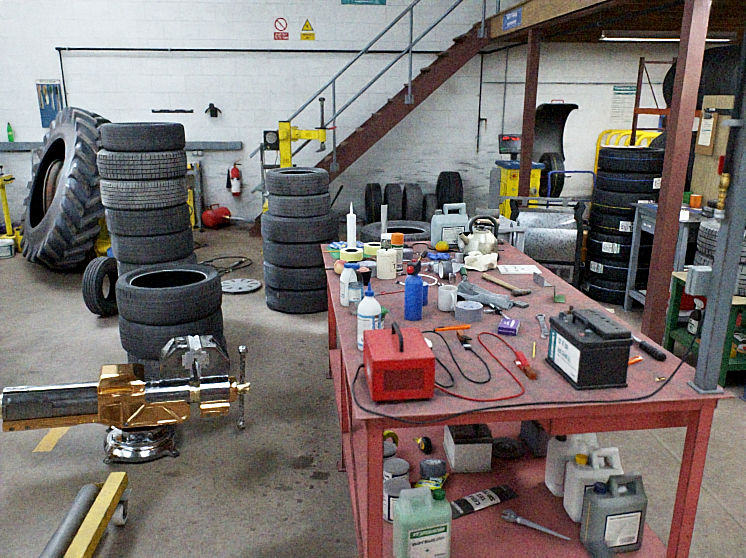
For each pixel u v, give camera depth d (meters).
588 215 9.392
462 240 3.512
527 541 2.306
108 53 8.245
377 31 8.428
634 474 2.224
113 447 3.146
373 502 1.925
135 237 4.521
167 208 4.550
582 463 2.375
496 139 8.963
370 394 1.947
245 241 7.919
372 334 2.025
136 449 3.142
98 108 8.427
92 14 8.100
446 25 8.475
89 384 3.108
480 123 8.881
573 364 1.999
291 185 5.017
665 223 3.907
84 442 3.328
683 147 3.779
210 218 8.504
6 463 3.136
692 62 3.640
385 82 8.623
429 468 2.607
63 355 4.438
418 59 8.571
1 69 8.199
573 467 2.392
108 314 5.168
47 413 3.013
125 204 4.417
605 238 5.457
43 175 7.056
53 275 6.400
